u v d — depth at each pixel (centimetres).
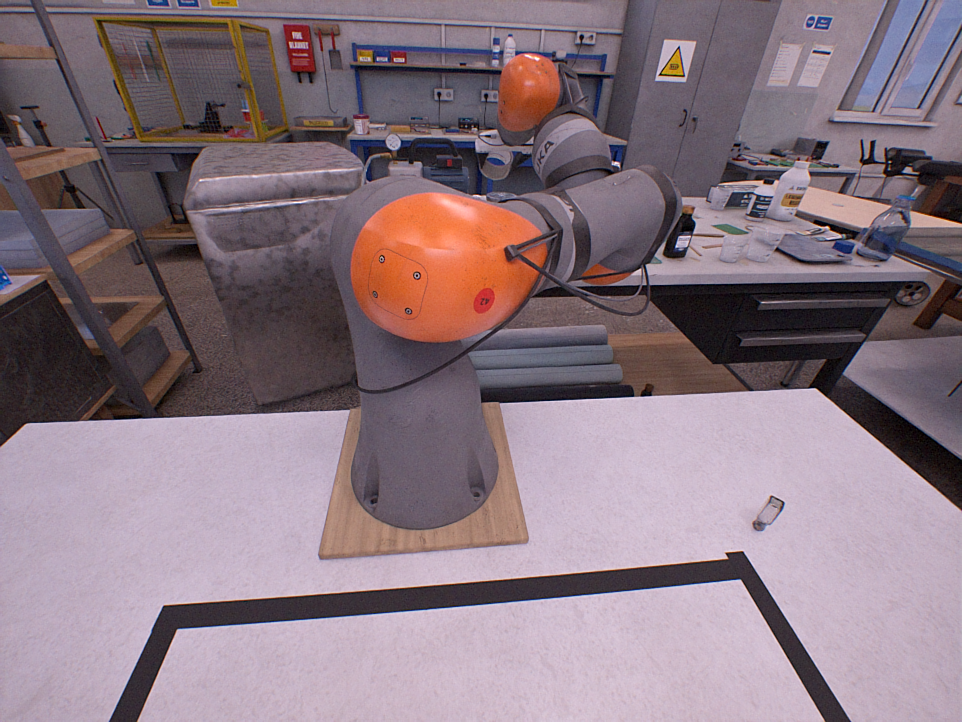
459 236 36.0
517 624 49.1
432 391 50.5
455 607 50.4
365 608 50.0
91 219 148.6
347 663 45.2
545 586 52.9
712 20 271.1
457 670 45.0
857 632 49.0
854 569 55.6
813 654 47.0
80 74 288.7
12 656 44.1
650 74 286.1
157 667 44.0
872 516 62.7
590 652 46.8
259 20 283.8
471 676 44.6
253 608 49.5
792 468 70.3
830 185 403.4
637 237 60.6
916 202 424.8
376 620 48.9
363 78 310.8
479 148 102.7
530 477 67.3
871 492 66.5
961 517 62.8
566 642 47.6
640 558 56.3
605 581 53.6
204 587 51.2
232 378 197.7
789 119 362.4
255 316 155.9
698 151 320.7
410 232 35.5
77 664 43.9
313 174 141.0
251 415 77.0
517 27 301.8
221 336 227.9
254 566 53.7
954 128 382.6
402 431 50.9
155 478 64.5
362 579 52.9
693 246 121.5
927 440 176.8
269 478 65.4
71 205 327.8
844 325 124.2
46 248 122.1
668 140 313.4
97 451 68.6
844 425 79.7
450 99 321.7
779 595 52.6
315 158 160.2
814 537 59.6
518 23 301.6
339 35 294.0
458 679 44.3
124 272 293.7
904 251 149.2
